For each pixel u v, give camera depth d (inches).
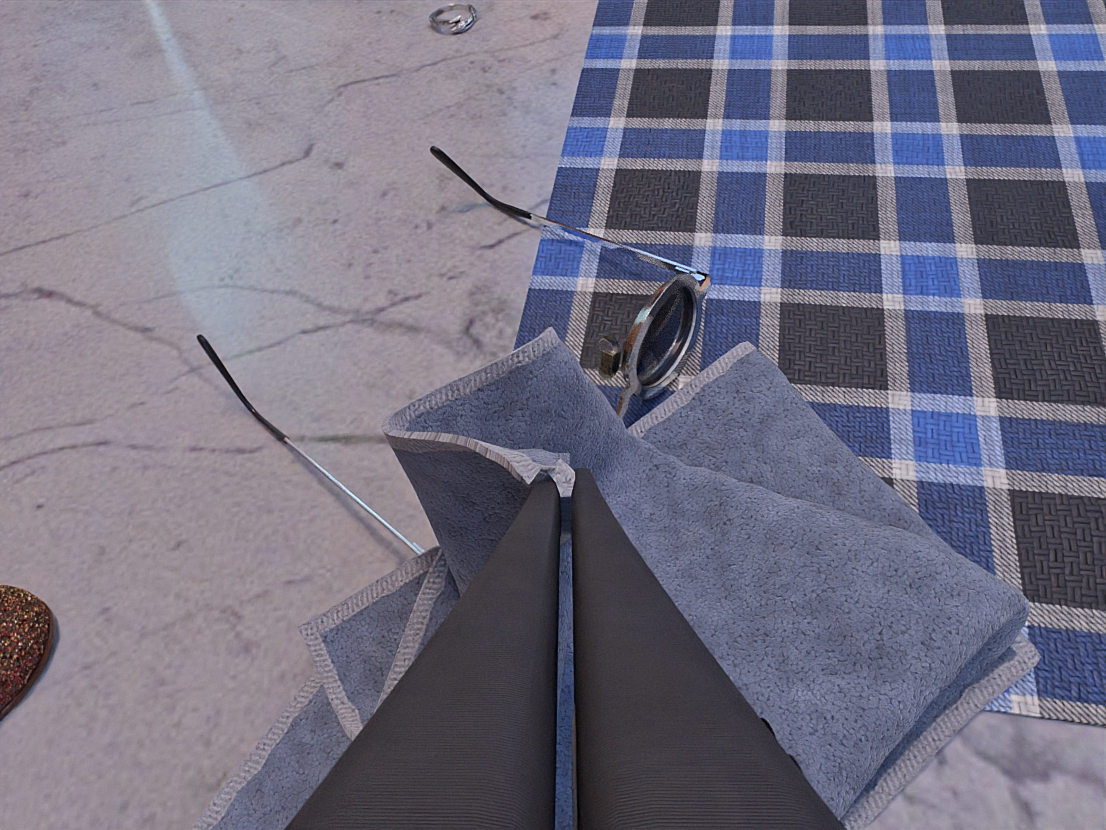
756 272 11.05
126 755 8.52
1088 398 9.46
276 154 13.70
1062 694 7.78
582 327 10.86
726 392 9.55
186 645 9.11
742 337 10.48
